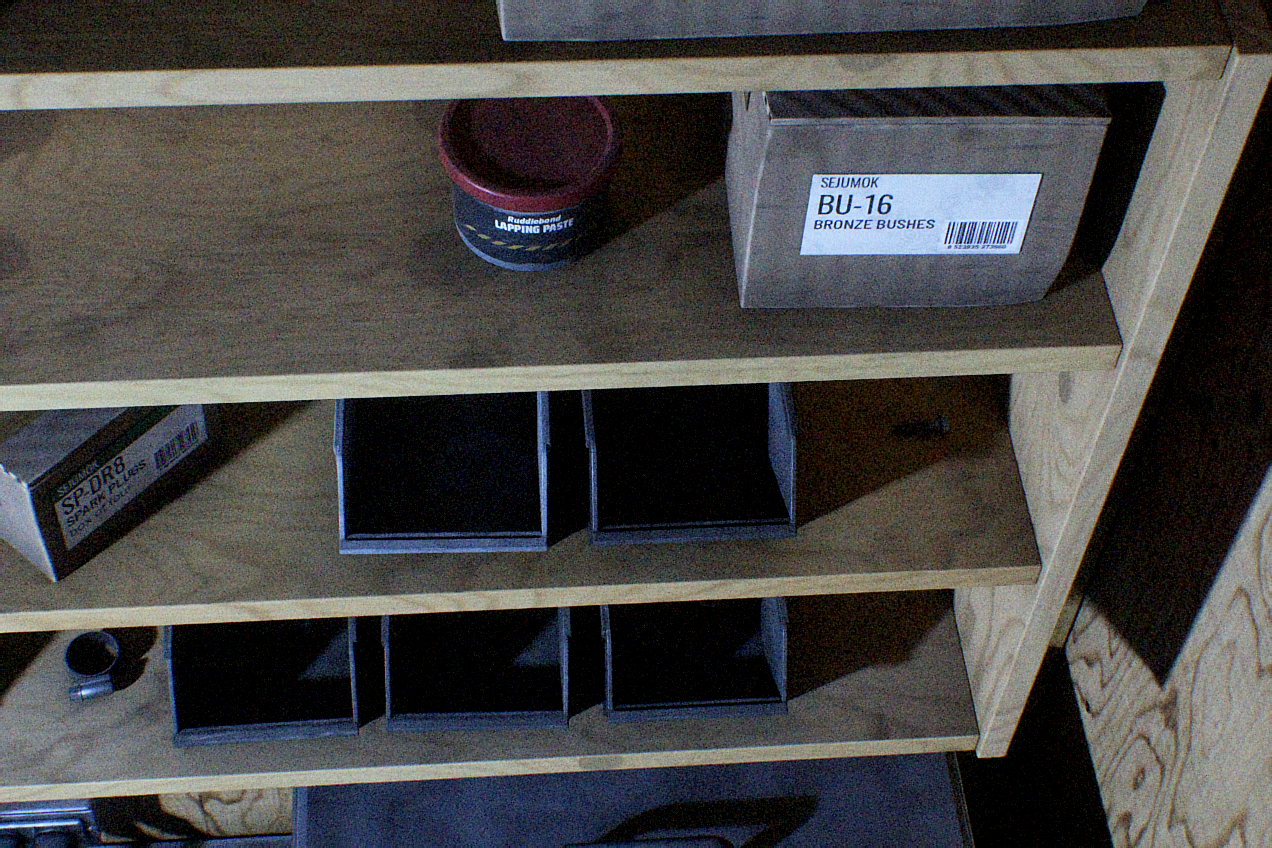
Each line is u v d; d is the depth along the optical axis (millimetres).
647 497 1097
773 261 922
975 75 802
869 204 895
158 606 1046
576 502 1097
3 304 928
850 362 936
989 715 1207
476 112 940
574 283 951
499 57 778
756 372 936
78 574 1055
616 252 964
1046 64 800
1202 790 1274
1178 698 1310
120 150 990
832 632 1268
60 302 930
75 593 1048
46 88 767
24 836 1544
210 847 1661
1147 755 1373
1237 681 1210
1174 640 1313
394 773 1204
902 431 1132
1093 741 1488
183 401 918
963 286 942
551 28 779
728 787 1393
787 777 1399
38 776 1184
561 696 1210
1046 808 1614
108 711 1212
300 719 1210
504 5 768
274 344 921
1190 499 1275
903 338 940
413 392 927
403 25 787
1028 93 868
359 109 1014
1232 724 1221
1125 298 940
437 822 1367
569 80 786
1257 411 1165
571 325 936
